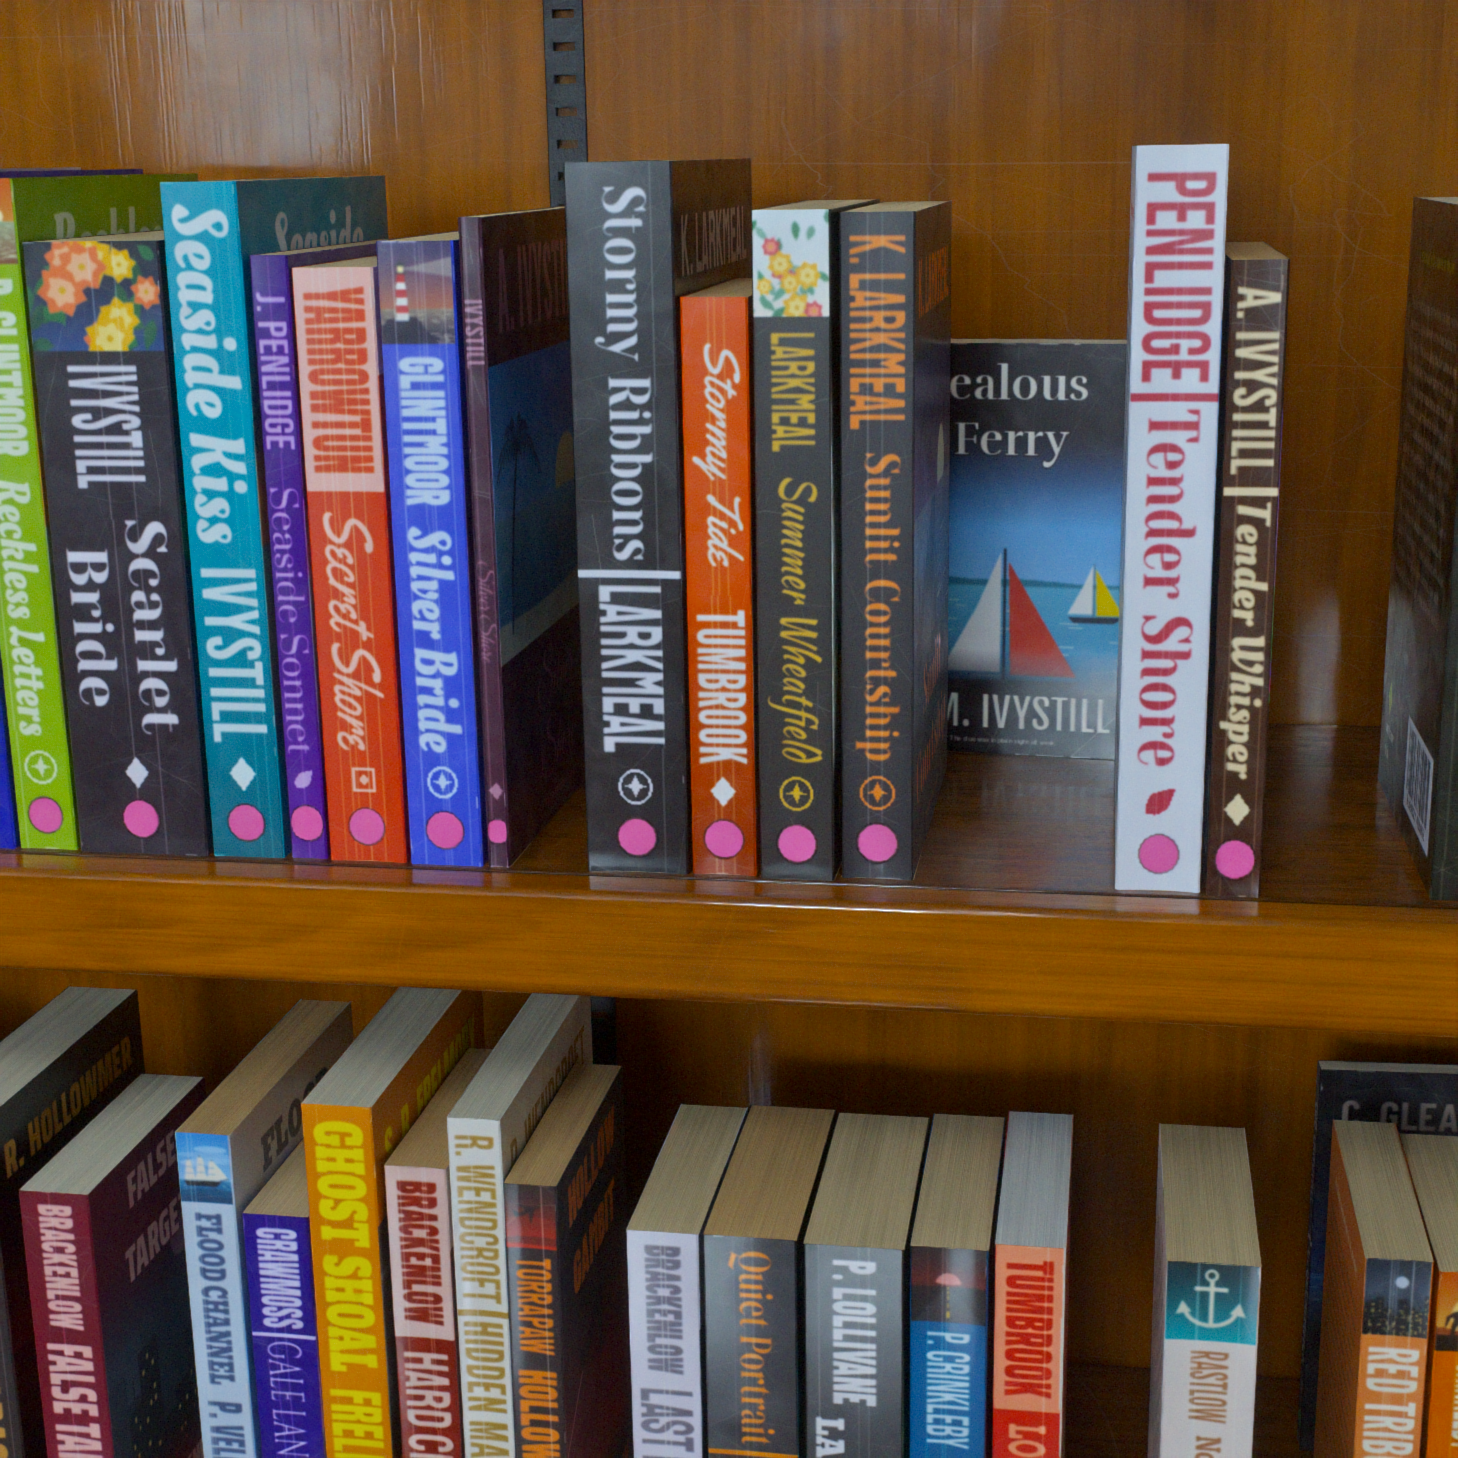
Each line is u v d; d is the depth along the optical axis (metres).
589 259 0.676
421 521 0.707
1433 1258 0.728
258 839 0.746
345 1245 0.779
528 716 0.750
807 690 0.698
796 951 0.699
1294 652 0.893
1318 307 0.857
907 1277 0.762
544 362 0.758
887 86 0.863
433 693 0.721
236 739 0.738
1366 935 0.667
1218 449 0.688
